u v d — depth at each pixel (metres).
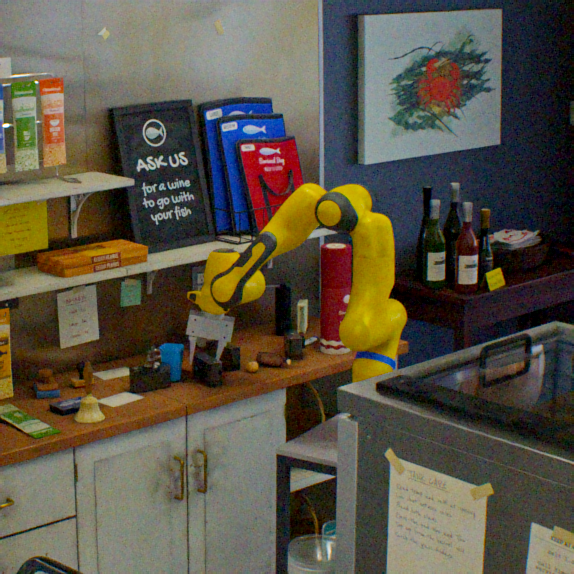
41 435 3.690
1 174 4.015
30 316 4.145
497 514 2.078
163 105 4.294
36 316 4.157
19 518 3.665
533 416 2.100
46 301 4.170
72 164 4.152
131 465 3.856
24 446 3.620
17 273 4.031
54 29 4.046
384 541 2.286
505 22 5.218
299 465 3.791
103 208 4.242
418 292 4.798
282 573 3.889
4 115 3.991
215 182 4.409
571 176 5.602
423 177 5.063
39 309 4.160
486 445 2.076
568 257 5.157
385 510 2.274
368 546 2.318
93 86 4.155
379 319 3.700
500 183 5.332
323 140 4.739
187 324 4.503
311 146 4.707
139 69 4.243
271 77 4.558
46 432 3.710
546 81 5.416
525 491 2.028
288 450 3.810
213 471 4.039
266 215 4.420
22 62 4.000
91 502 3.798
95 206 4.223
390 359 3.775
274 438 4.168
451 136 5.068
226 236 4.431
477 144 5.162
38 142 4.071
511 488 2.049
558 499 1.978
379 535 2.293
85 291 4.244
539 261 5.033
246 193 4.404
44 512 3.710
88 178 4.072
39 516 3.702
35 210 4.096
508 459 2.044
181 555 4.021
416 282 4.873
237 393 4.016
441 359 2.453
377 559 2.305
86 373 3.780
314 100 4.685
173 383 4.095
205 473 3.981
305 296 4.794
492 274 4.754
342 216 3.670
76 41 4.096
